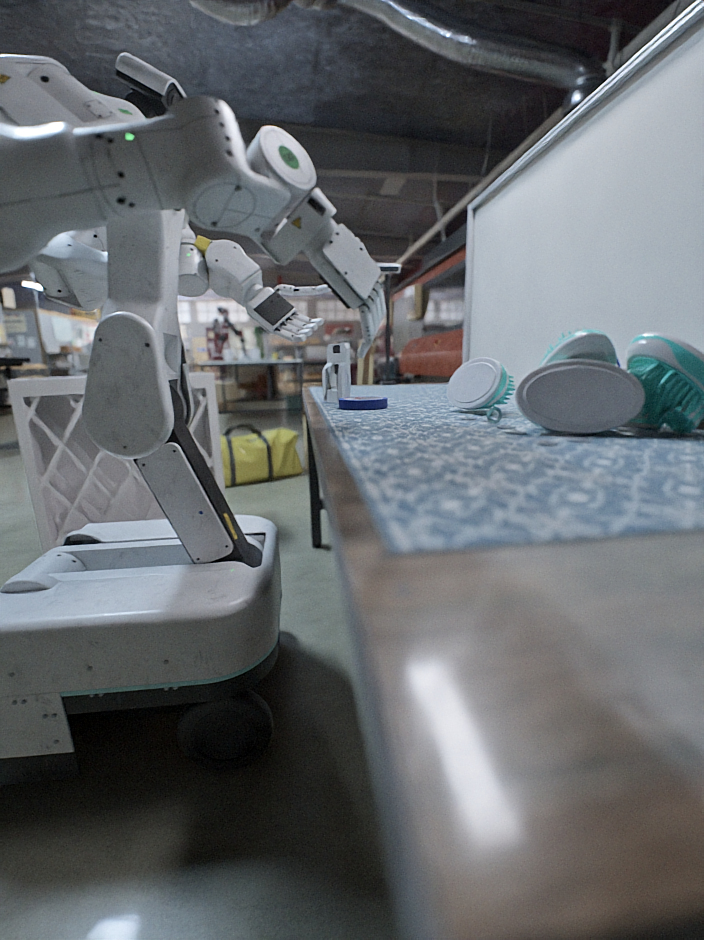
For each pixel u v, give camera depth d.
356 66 4.437
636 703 0.110
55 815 0.760
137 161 0.397
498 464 0.368
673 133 0.777
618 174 0.921
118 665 0.740
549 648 0.133
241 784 0.821
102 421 0.779
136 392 0.774
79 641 0.720
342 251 0.537
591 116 0.989
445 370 3.388
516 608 0.155
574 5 3.505
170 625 0.735
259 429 5.421
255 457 2.890
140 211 0.438
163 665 0.751
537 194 1.235
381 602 0.161
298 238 0.510
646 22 3.618
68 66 4.523
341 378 0.931
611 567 0.184
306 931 0.596
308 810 0.770
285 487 2.840
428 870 0.074
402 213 8.755
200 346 18.755
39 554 1.874
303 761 0.869
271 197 0.452
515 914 0.067
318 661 1.169
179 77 4.699
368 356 3.115
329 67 4.470
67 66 4.522
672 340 0.474
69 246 0.842
